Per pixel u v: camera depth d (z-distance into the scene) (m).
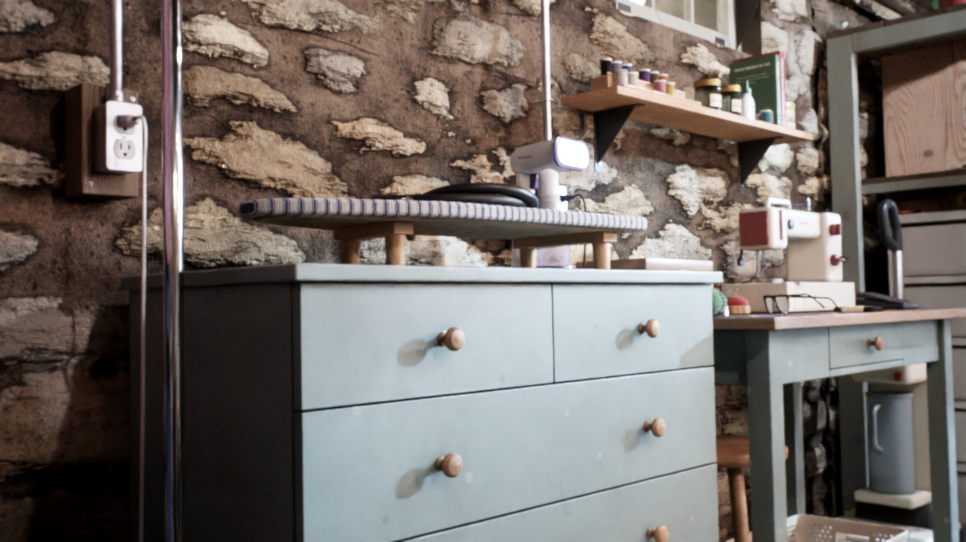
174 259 1.193
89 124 1.459
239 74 1.729
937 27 3.078
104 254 1.542
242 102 1.728
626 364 1.649
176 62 1.205
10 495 1.419
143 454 1.377
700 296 1.827
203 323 1.335
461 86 2.138
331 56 1.867
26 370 1.452
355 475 1.225
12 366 1.431
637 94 2.235
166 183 1.196
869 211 3.695
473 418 1.380
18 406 1.423
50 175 1.478
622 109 2.337
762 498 1.892
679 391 1.762
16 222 1.453
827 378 3.410
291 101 1.822
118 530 1.527
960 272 3.098
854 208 3.260
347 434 1.219
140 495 1.372
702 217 2.831
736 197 2.982
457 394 1.373
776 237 2.342
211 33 1.679
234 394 1.276
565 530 1.515
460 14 2.128
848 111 3.279
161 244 1.606
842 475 3.275
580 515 1.543
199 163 1.668
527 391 1.465
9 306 1.421
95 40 1.540
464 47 2.132
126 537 1.536
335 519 1.200
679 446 1.754
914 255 3.199
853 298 2.539
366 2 1.950
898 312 2.269
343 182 1.890
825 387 3.395
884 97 3.594
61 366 1.488
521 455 1.449
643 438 1.675
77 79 1.508
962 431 3.085
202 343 1.337
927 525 2.864
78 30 1.527
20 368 1.444
